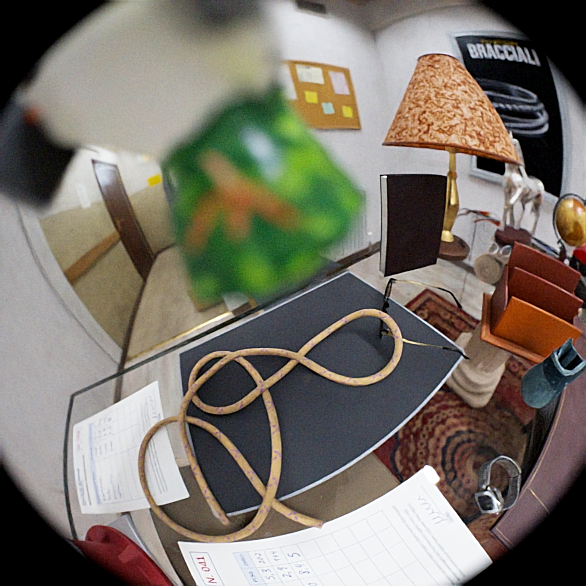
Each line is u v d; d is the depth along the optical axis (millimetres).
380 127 1283
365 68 898
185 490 122
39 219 509
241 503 115
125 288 1815
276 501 114
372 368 232
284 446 172
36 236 483
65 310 737
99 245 1405
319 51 719
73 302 838
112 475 109
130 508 74
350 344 271
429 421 636
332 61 800
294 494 124
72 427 383
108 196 1775
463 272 1385
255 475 141
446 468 418
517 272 163
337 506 115
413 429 635
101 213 1547
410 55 622
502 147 136
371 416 182
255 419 204
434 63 130
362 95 1054
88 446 134
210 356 286
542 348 123
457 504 242
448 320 1056
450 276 1388
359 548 57
